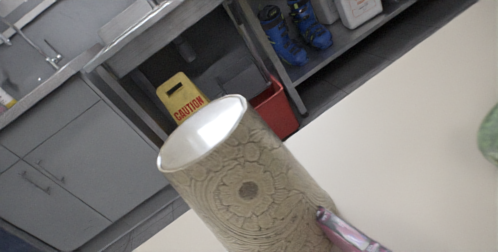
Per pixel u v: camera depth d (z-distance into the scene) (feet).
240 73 4.877
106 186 4.893
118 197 5.054
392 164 0.627
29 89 5.579
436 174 0.557
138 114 4.411
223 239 0.522
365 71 5.244
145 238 5.247
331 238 0.535
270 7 4.746
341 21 5.566
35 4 4.992
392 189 0.585
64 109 4.145
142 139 4.665
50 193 4.691
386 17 4.717
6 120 3.898
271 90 5.704
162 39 4.131
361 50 5.848
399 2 4.831
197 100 4.965
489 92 0.624
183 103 4.950
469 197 0.496
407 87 0.773
